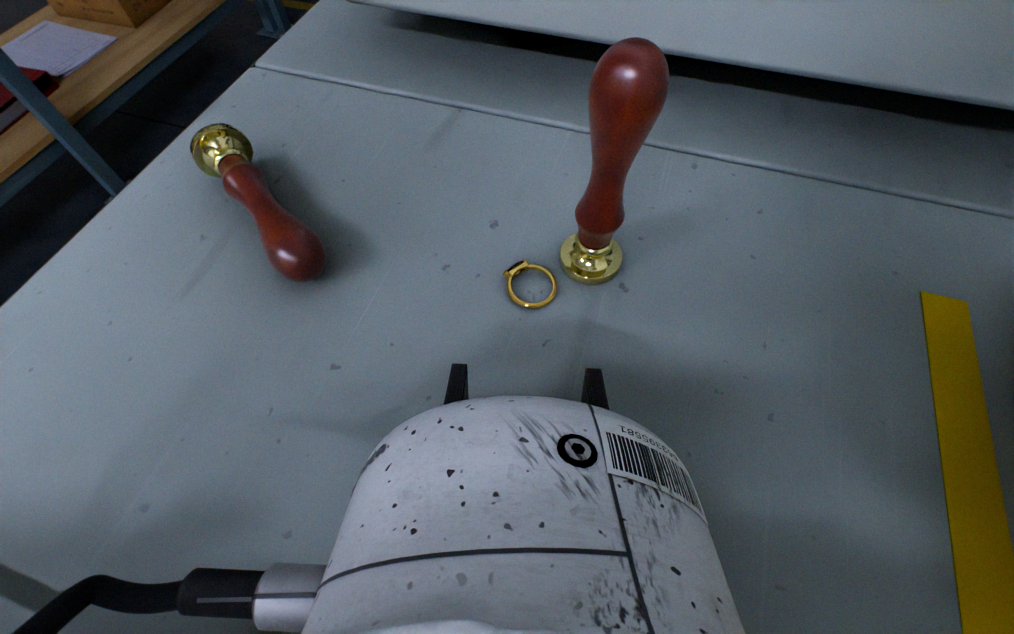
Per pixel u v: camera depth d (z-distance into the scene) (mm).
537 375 171
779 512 146
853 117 241
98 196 1360
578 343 178
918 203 210
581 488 80
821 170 222
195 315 188
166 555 144
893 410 162
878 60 201
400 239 206
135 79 1361
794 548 141
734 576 137
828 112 243
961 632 129
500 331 181
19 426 166
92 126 1289
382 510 83
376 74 269
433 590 67
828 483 150
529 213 212
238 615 87
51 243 1272
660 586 69
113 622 135
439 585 67
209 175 229
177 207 219
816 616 132
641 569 71
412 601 66
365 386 171
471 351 177
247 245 206
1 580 141
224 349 180
